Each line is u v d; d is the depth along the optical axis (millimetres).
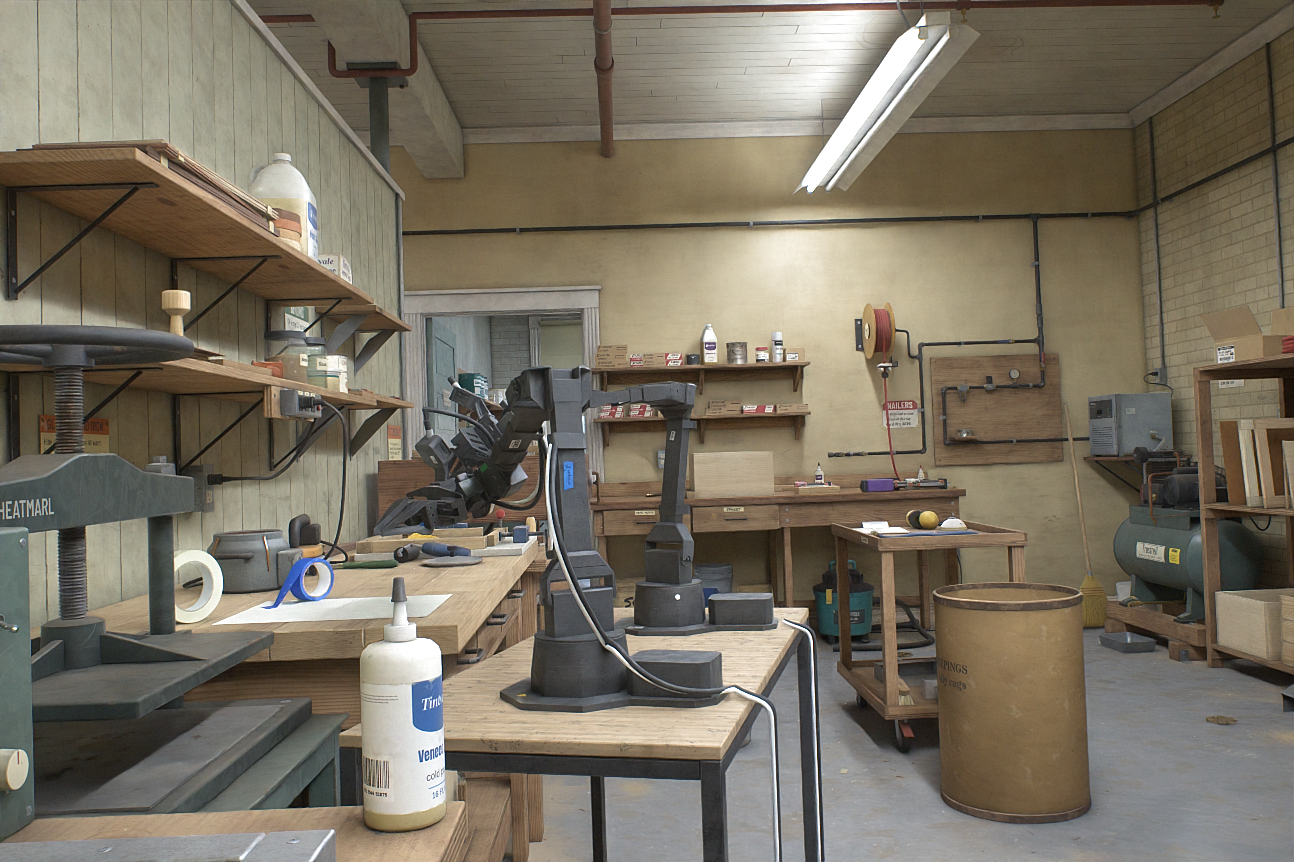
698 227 6671
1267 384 5480
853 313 6687
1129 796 3356
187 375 1881
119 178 1683
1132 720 4251
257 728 1364
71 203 1828
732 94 6149
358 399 2904
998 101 6433
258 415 2888
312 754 1397
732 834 3154
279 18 4655
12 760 865
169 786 1113
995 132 6755
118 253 2097
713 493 5974
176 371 1796
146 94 2247
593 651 1380
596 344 6608
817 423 6657
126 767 1189
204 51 2581
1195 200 6098
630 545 6593
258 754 1307
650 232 6659
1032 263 6733
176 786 1113
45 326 1144
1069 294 6739
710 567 6254
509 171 6641
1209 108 5921
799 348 6415
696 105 6317
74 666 1229
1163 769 3613
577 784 3685
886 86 4584
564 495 1440
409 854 823
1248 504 4818
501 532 2853
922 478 6527
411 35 4673
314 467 3404
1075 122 6750
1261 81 5437
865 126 5295
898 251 6710
